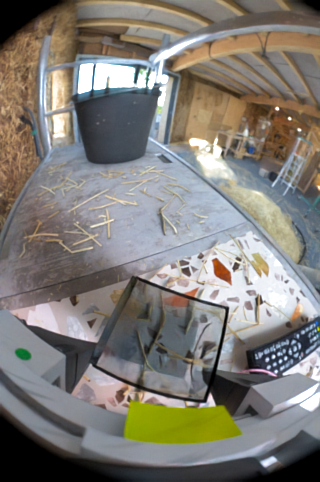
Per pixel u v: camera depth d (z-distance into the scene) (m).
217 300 0.176
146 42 1.059
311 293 0.196
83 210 0.247
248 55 1.209
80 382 0.071
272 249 0.261
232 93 3.794
